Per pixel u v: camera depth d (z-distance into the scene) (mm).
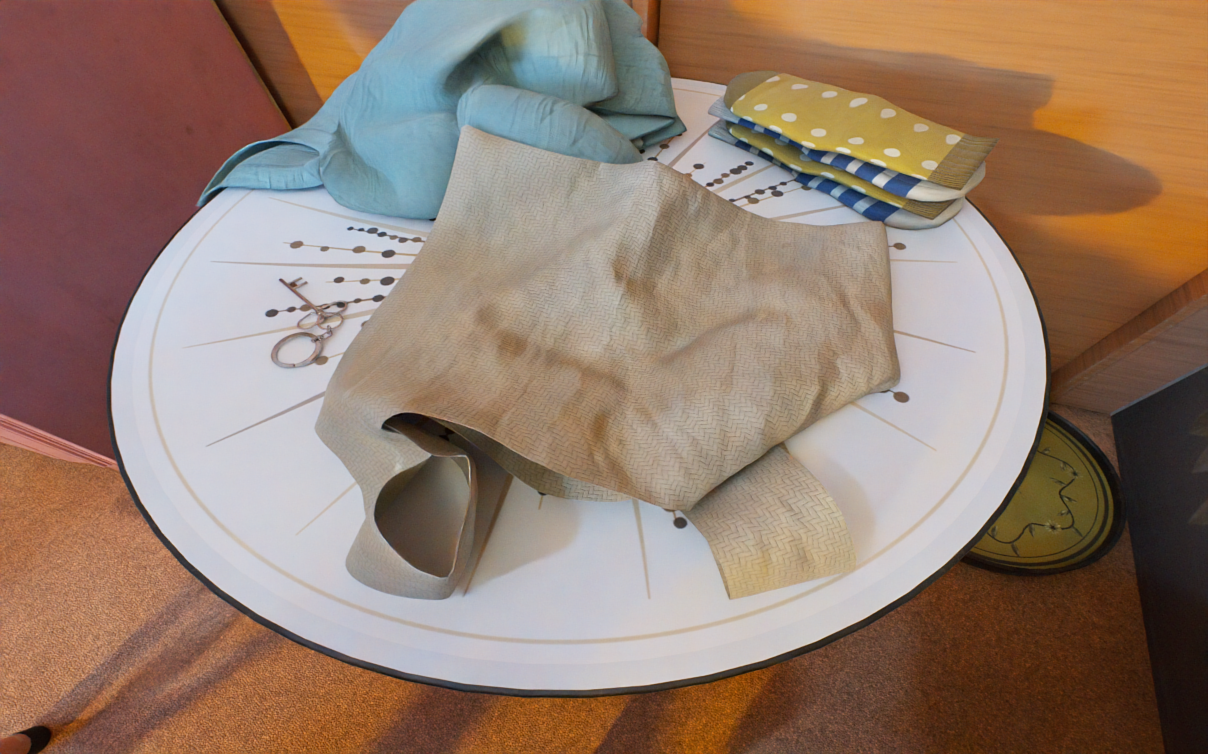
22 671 662
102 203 565
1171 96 483
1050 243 643
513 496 296
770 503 257
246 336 362
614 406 301
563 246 379
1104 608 685
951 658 656
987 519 285
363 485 298
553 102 375
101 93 535
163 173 612
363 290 384
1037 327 357
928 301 371
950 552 276
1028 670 647
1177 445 708
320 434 303
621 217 364
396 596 267
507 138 371
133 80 557
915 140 395
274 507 294
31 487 798
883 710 627
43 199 518
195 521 290
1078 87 496
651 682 245
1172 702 610
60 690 649
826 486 297
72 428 604
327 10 603
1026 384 332
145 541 750
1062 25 460
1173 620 639
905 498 292
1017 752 603
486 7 407
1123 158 539
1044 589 699
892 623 679
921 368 340
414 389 274
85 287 573
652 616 261
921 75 523
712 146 476
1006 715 622
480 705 635
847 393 302
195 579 720
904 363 342
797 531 248
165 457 312
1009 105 525
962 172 375
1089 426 831
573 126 376
